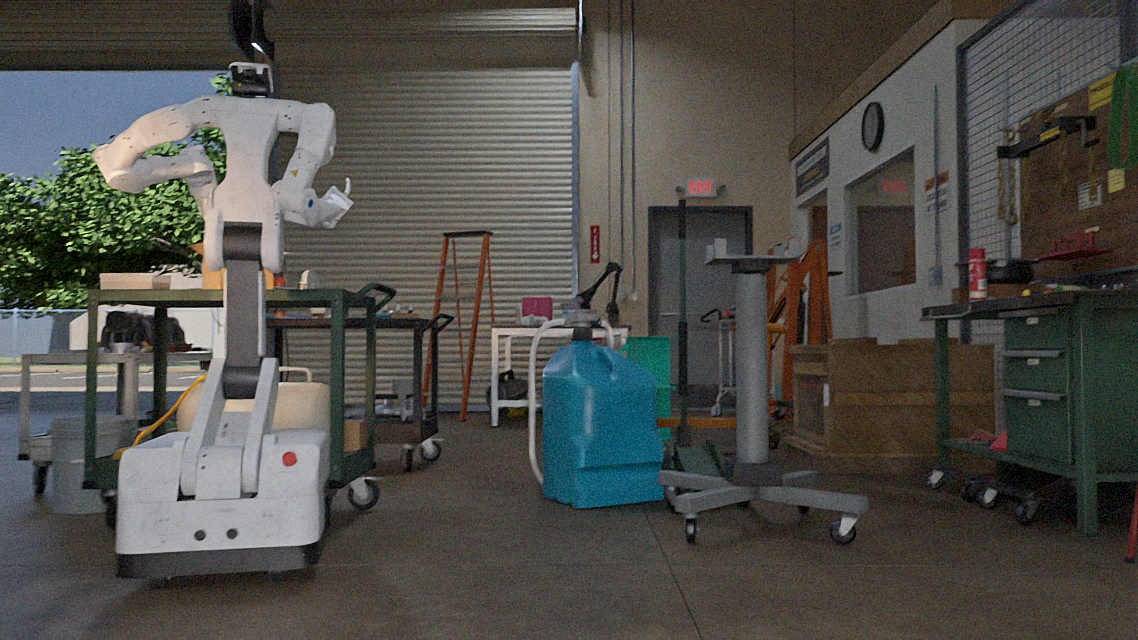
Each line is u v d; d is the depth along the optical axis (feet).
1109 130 10.601
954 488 12.587
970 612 6.666
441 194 28.240
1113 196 11.006
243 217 8.519
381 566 8.068
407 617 6.533
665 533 9.496
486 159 28.251
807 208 27.457
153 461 7.367
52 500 11.680
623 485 11.206
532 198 28.185
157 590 7.293
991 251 14.957
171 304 10.329
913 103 18.152
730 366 26.525
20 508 11.101
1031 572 7.865
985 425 14.009
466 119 28.303
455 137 28.290
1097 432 9.499
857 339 14.564
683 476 10.461
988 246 16.049
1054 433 9.845
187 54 28.464
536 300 25.017
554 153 28.228
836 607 6.783
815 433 14.861
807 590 7.259
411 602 6.919
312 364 28.054
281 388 9.810
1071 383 9.587
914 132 18.097
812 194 25.664
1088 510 9.314
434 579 7.608
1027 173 13.065
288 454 7.550
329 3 28.685
